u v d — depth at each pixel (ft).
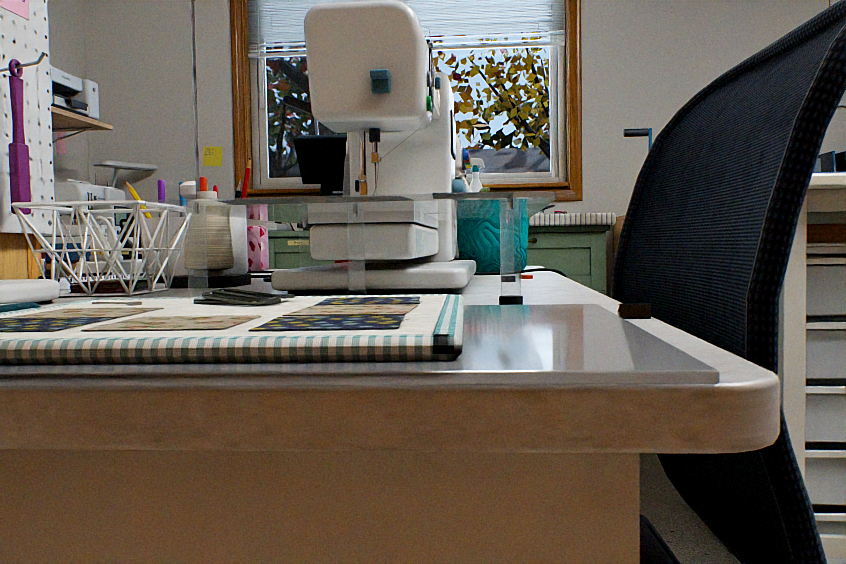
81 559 1.077
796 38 2.454
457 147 4.882
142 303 1.728
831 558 5.347
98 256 4.002
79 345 1.015
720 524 2.564
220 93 12.079
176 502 1.061
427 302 1.614
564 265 9.982
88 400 0.961
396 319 1.229
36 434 0.969
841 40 1.682
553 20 11.638
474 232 4.272
